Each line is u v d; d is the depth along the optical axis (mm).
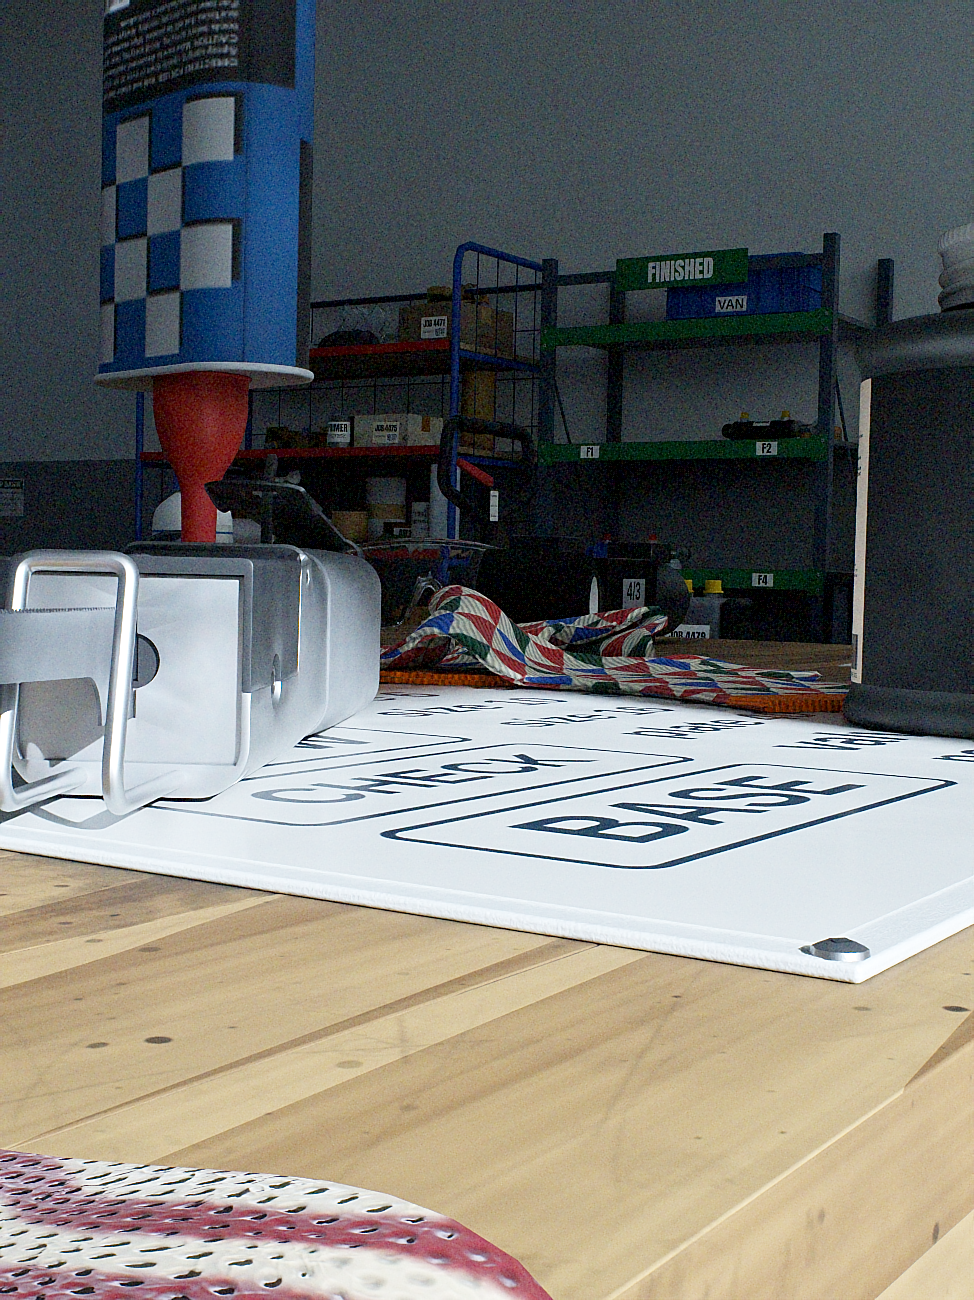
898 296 4820
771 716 457
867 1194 125
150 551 317
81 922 186
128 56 632
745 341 4970
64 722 265
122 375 634
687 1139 119
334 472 5920
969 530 403
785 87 4989
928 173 4765
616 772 319
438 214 5660
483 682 549
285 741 299
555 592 751
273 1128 119
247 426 6019
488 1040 143
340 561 370
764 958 170
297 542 448
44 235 6666
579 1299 92
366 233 5822
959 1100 143
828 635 4955
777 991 162
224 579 264
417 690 524
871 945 174
